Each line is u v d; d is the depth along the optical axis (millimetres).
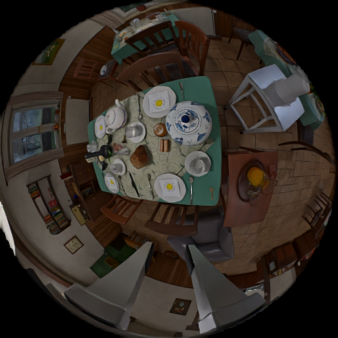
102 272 1185
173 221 668
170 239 909
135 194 773
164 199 652
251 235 1179
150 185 682
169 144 540
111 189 872
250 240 1210
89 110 1605
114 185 838
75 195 1437
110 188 870
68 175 1183
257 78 184
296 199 578
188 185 577
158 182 631
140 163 539
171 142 532
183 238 979
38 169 722
